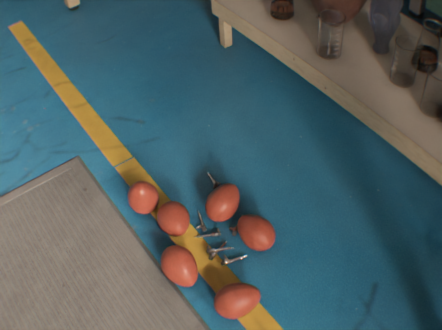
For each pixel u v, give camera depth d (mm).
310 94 1265
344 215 1020
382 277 921
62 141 1205
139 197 996
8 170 1153
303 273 940
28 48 1480
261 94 1274
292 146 1152
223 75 1331
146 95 1296
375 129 1022
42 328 884
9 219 1055
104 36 1488
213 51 1403
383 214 1015
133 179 1114
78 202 1076
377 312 874
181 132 1201
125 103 1281
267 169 1112
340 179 1082
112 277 951
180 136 1192
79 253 990
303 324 872
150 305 910
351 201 1042
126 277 950
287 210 1037
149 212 1029
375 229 993
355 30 1198
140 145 1181
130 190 1004
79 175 1125
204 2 1581
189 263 910
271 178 1095
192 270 910
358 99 1027
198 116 1233
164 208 985
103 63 1399
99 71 1376
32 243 1010
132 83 1331
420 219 1000
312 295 908
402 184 1062
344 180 1080
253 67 1347
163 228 981
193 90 1298
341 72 1093
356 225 1002
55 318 898
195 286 936
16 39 1521
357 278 924
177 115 1240
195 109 1250
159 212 990
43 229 1032
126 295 926
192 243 998
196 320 886
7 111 1293
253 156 1139
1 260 985
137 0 1616
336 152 1133
